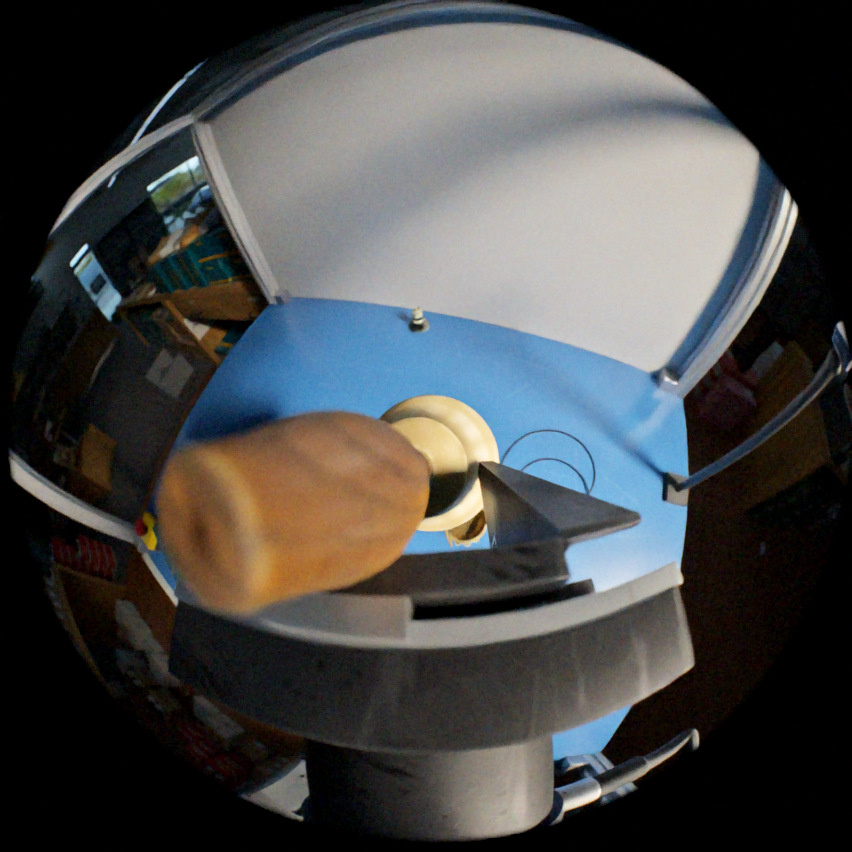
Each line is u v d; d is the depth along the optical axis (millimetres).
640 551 356
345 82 189
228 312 1020
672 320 386
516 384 532
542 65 114
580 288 442
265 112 228
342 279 640
